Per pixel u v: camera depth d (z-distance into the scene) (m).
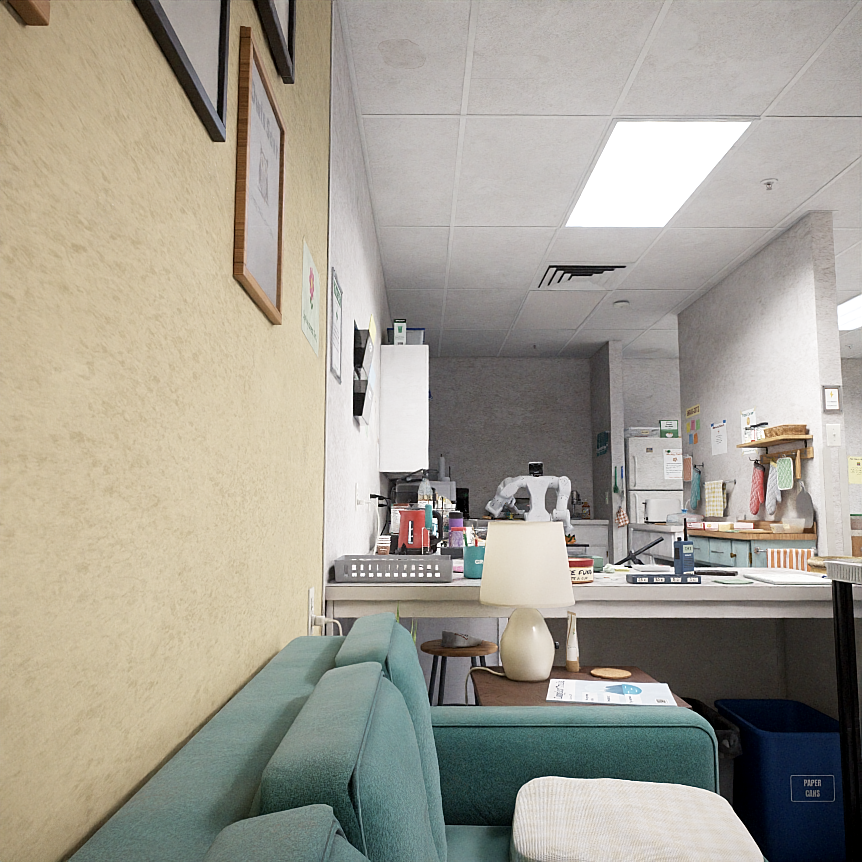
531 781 1.357
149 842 0.539
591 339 7.142
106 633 0.660
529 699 1.684
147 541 0.757
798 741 2.129
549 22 2.513
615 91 2.926
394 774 0.645
